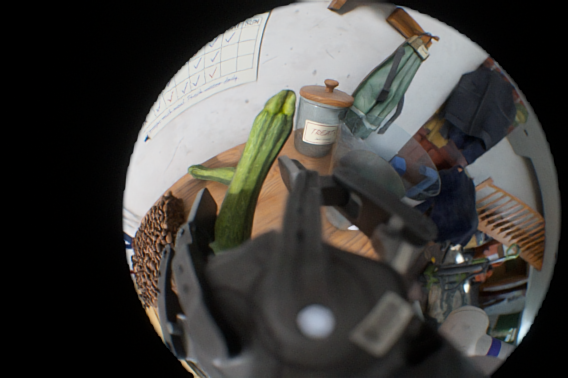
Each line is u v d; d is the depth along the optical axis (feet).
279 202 0.675
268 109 0.170
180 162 0.344
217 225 0.180
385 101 0.859
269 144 0.213
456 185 1.988
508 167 2.655
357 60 0.487
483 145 0.982
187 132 0.252
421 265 4.319
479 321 0.191
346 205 0.245
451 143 2.316
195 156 0.456
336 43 0.280
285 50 0.229
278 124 0.195
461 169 1.841
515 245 0.920
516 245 0.888
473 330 0.172
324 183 0.208
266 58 0.227
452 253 5.513
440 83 0.821
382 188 0.185
